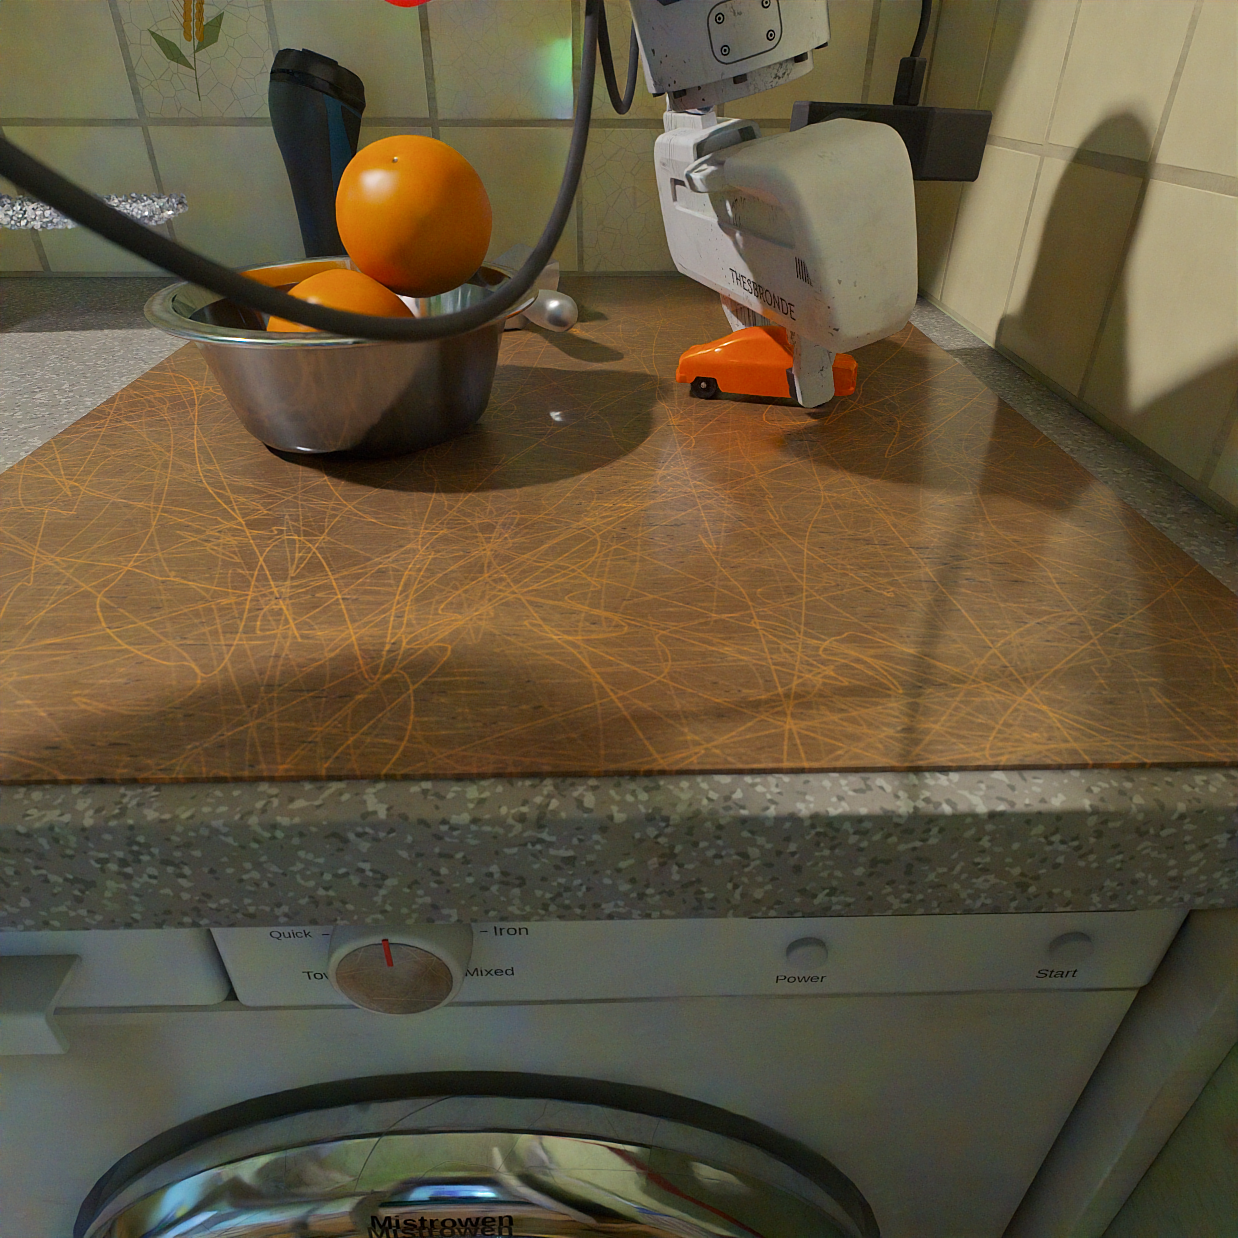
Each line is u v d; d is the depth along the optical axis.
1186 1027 0.347
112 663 0.258
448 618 0.280
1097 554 0.318
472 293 0.439
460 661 0.260
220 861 0.215
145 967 0.335
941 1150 0.439
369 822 0.209
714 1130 0.408
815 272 0.330
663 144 0.443
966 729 0.234
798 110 0.439
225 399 0.457
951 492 0.362
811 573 0.305
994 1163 0.448
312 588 0.295
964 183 0.595
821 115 0.419
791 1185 0.415
